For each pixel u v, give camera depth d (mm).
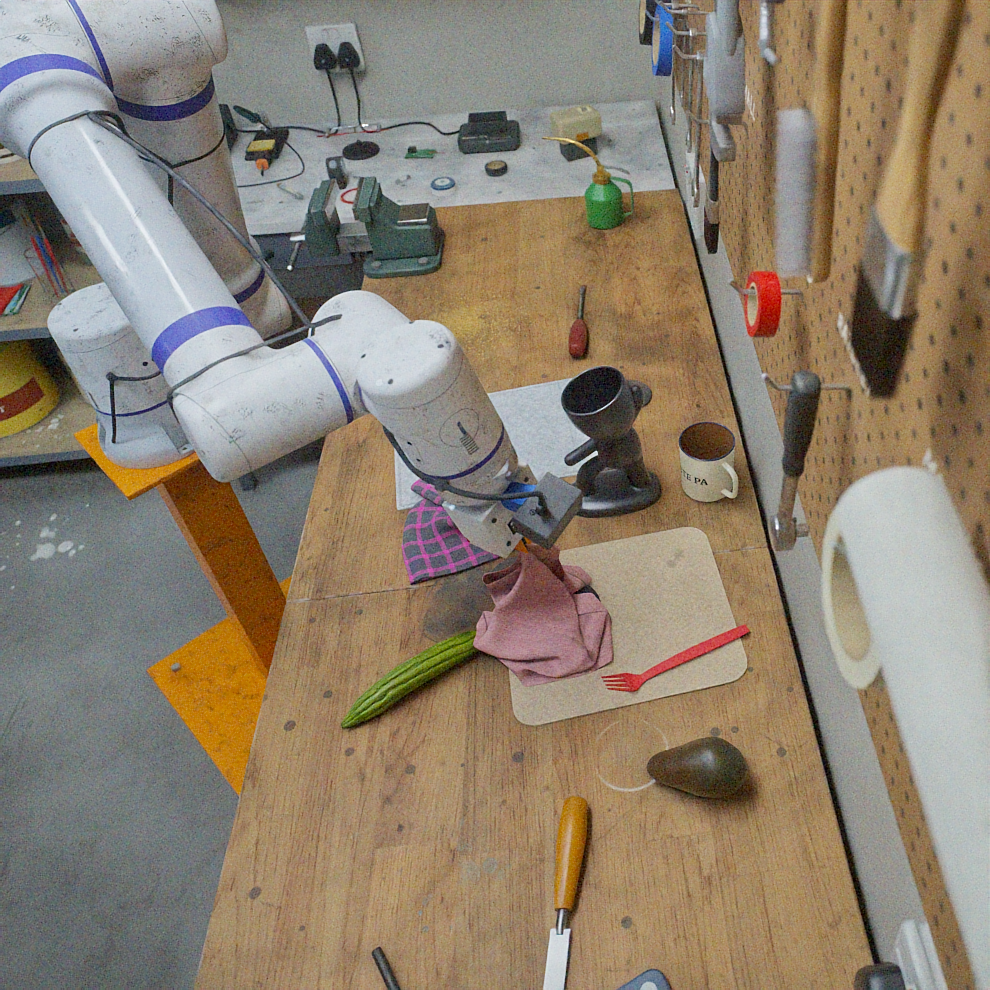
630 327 1725
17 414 2603
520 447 1482
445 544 1329
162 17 1135
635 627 1222
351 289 2858
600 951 934
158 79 1181
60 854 1880
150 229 979
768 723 1121
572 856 979
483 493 988
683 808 1043
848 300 721
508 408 1553
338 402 956
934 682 394
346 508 1390
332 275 2818
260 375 926
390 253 1866
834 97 570
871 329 487
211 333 936
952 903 614
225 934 949
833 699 1060
